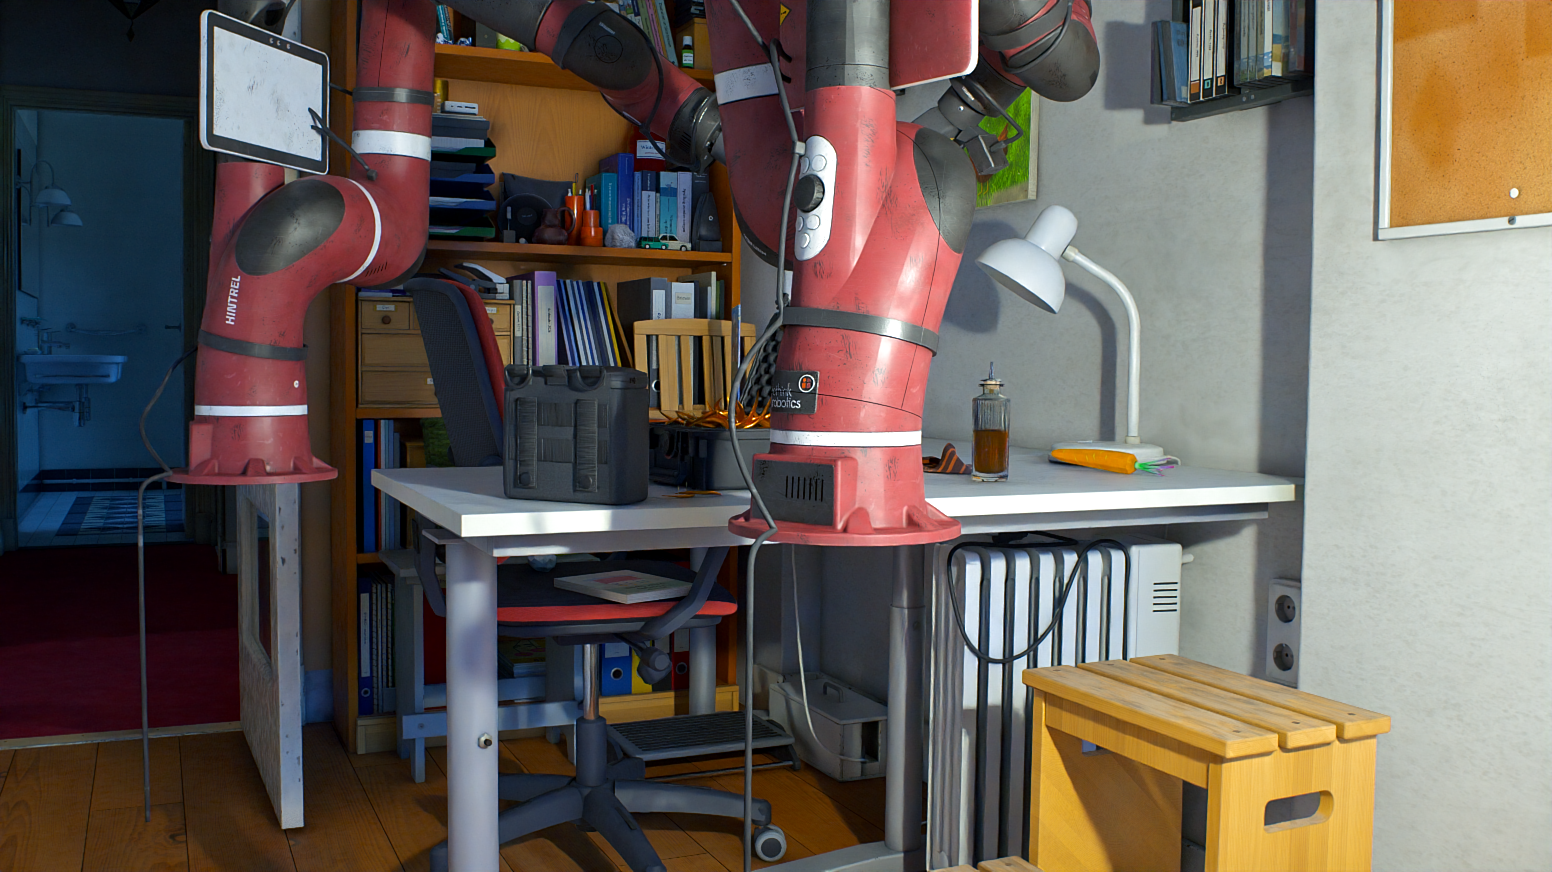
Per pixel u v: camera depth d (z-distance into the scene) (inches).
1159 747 59.62
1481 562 58.88
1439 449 60.85
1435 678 61.10
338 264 65.77
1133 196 89.52
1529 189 55.99
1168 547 81.27
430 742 122.07
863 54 46.19
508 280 133.36
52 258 343.54
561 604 83.57
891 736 90.78
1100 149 92.56
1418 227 60.92
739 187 53.97
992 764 79.38
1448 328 60.32
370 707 120.95
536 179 132.86
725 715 123.00
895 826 90.77
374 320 119.25
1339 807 58.93
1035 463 84.01
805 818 104.31
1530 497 56.65
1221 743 55.43
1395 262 62.93
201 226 249.99
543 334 124.93
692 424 65.08
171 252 355.54
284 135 67.28
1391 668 63.37
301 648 127.99
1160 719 58.88
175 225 355.58
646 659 84.78
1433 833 61.15
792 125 47.37
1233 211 81.18
